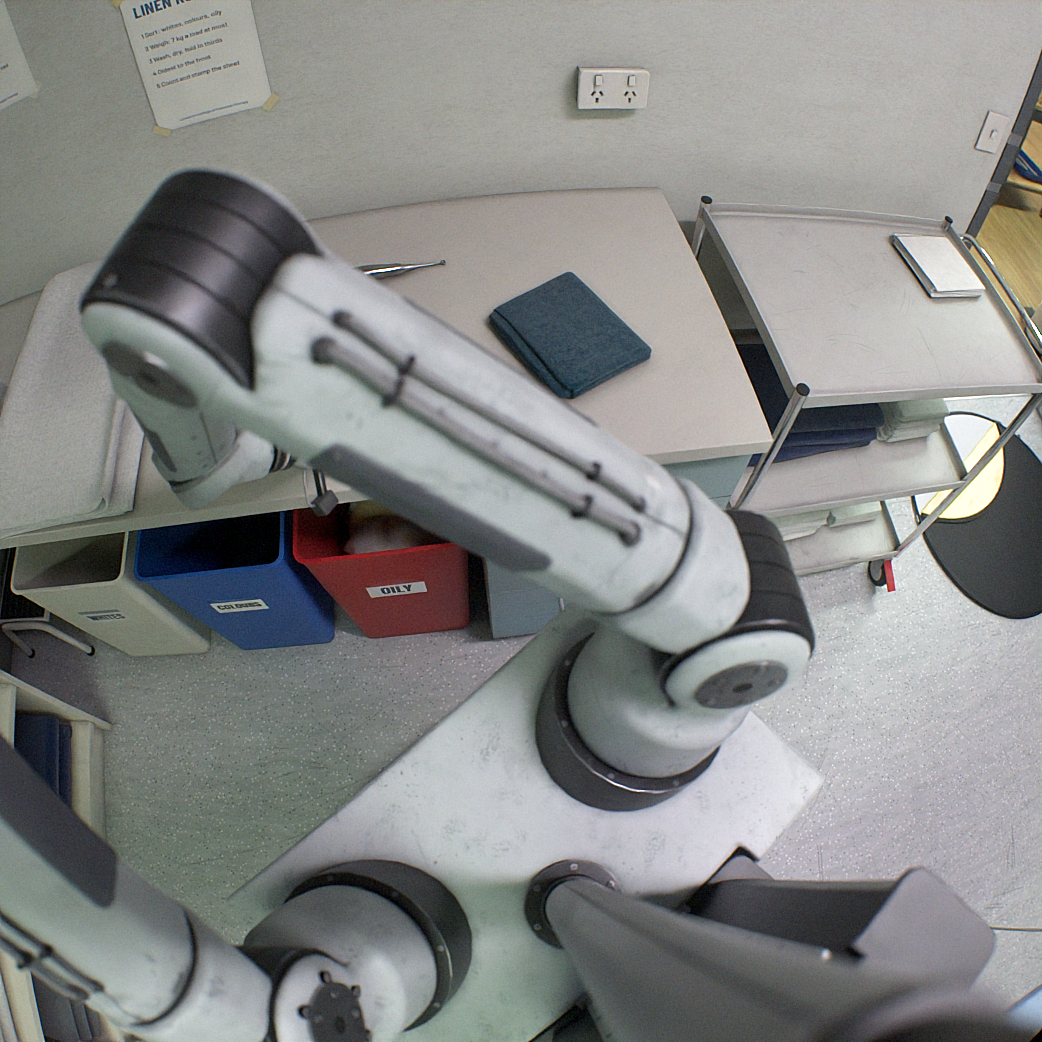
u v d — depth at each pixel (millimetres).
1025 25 732
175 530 1440
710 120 1069
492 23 874
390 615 1570
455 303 1054
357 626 1747
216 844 1464
